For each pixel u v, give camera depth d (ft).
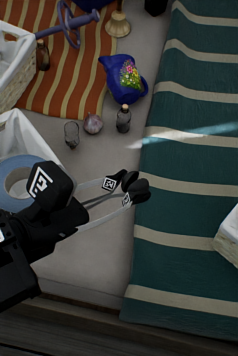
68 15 4.443
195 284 3.406
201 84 4.383
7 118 3.514
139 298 3.328
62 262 3.452
